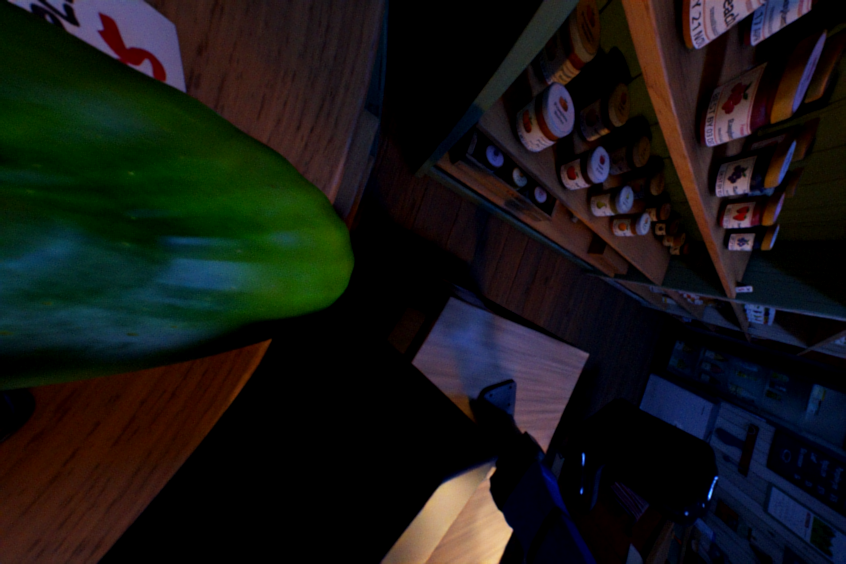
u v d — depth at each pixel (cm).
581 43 40.5
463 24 57.3
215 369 20.6
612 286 202.7
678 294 148.0
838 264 83.8
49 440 18.5
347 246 6.3
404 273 60.0
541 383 48.8
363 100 22.3
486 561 49.6
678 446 114.1
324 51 20.6
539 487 27.5
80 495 19.6
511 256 122.5
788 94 26.5
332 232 5.8
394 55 74.4
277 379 6.1
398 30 66.3
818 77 36.4
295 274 5.2
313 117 20.6
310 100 20.4
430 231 93.3
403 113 81.0
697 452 110.3
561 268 151.7
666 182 80.7
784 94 26.7
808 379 225.3
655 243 106.5
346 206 42.9
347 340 6.1
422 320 77.1
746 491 278.8
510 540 181.8
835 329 109.1
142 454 20.2
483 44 41.4
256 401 5.9
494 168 69.1
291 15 19.6
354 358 5.8
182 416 20.5
